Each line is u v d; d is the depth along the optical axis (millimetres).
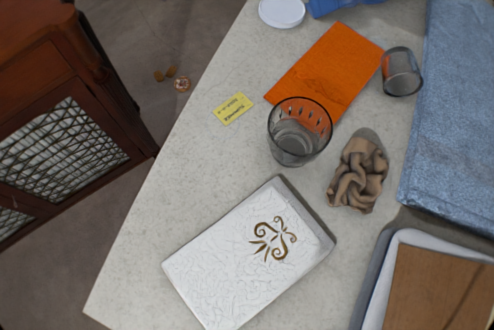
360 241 438
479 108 500
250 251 419
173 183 470
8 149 745
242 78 537
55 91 697
